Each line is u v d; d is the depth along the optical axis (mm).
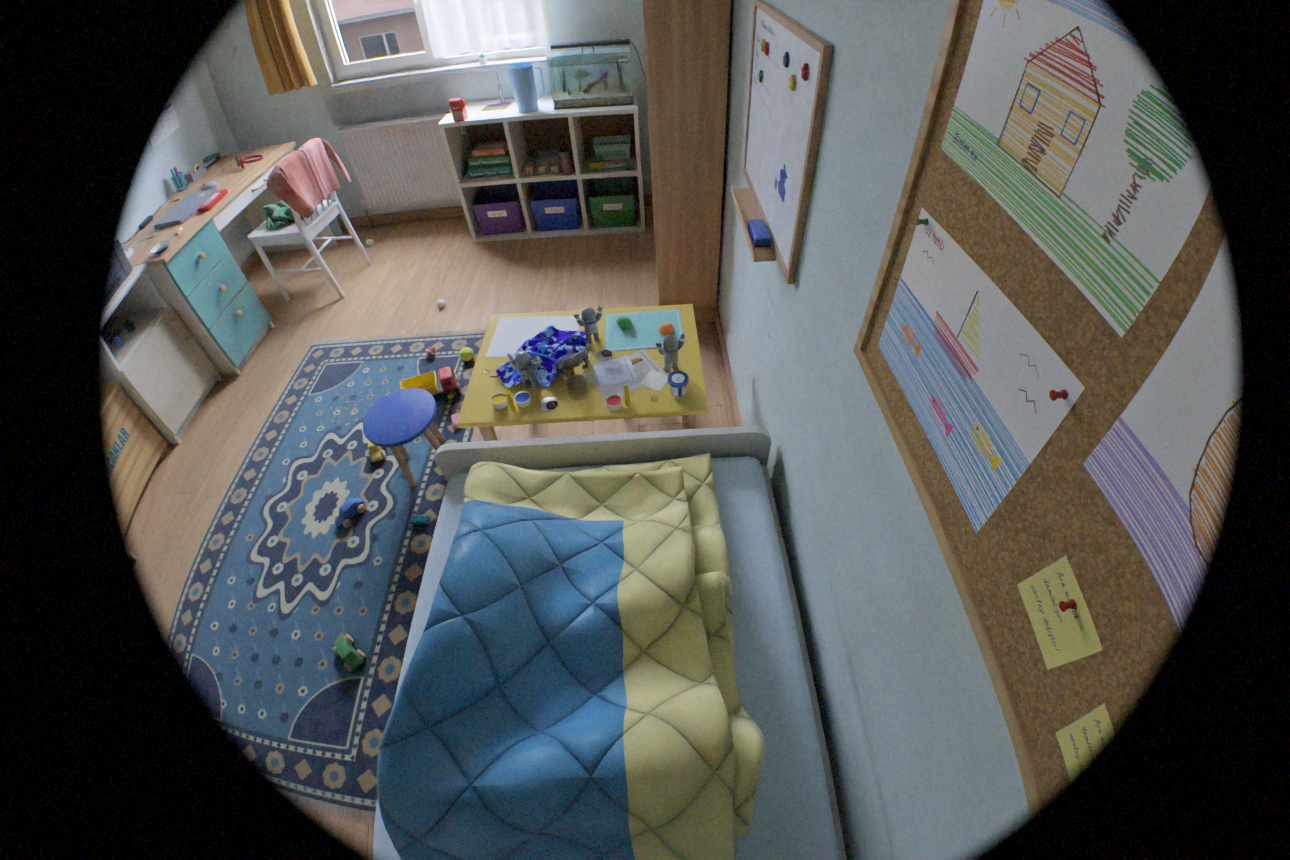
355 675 1390
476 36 2545
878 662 756
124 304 1933
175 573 1588
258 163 2531
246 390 2282
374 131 2901
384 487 1880
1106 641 308
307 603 1545
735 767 688
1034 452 395
